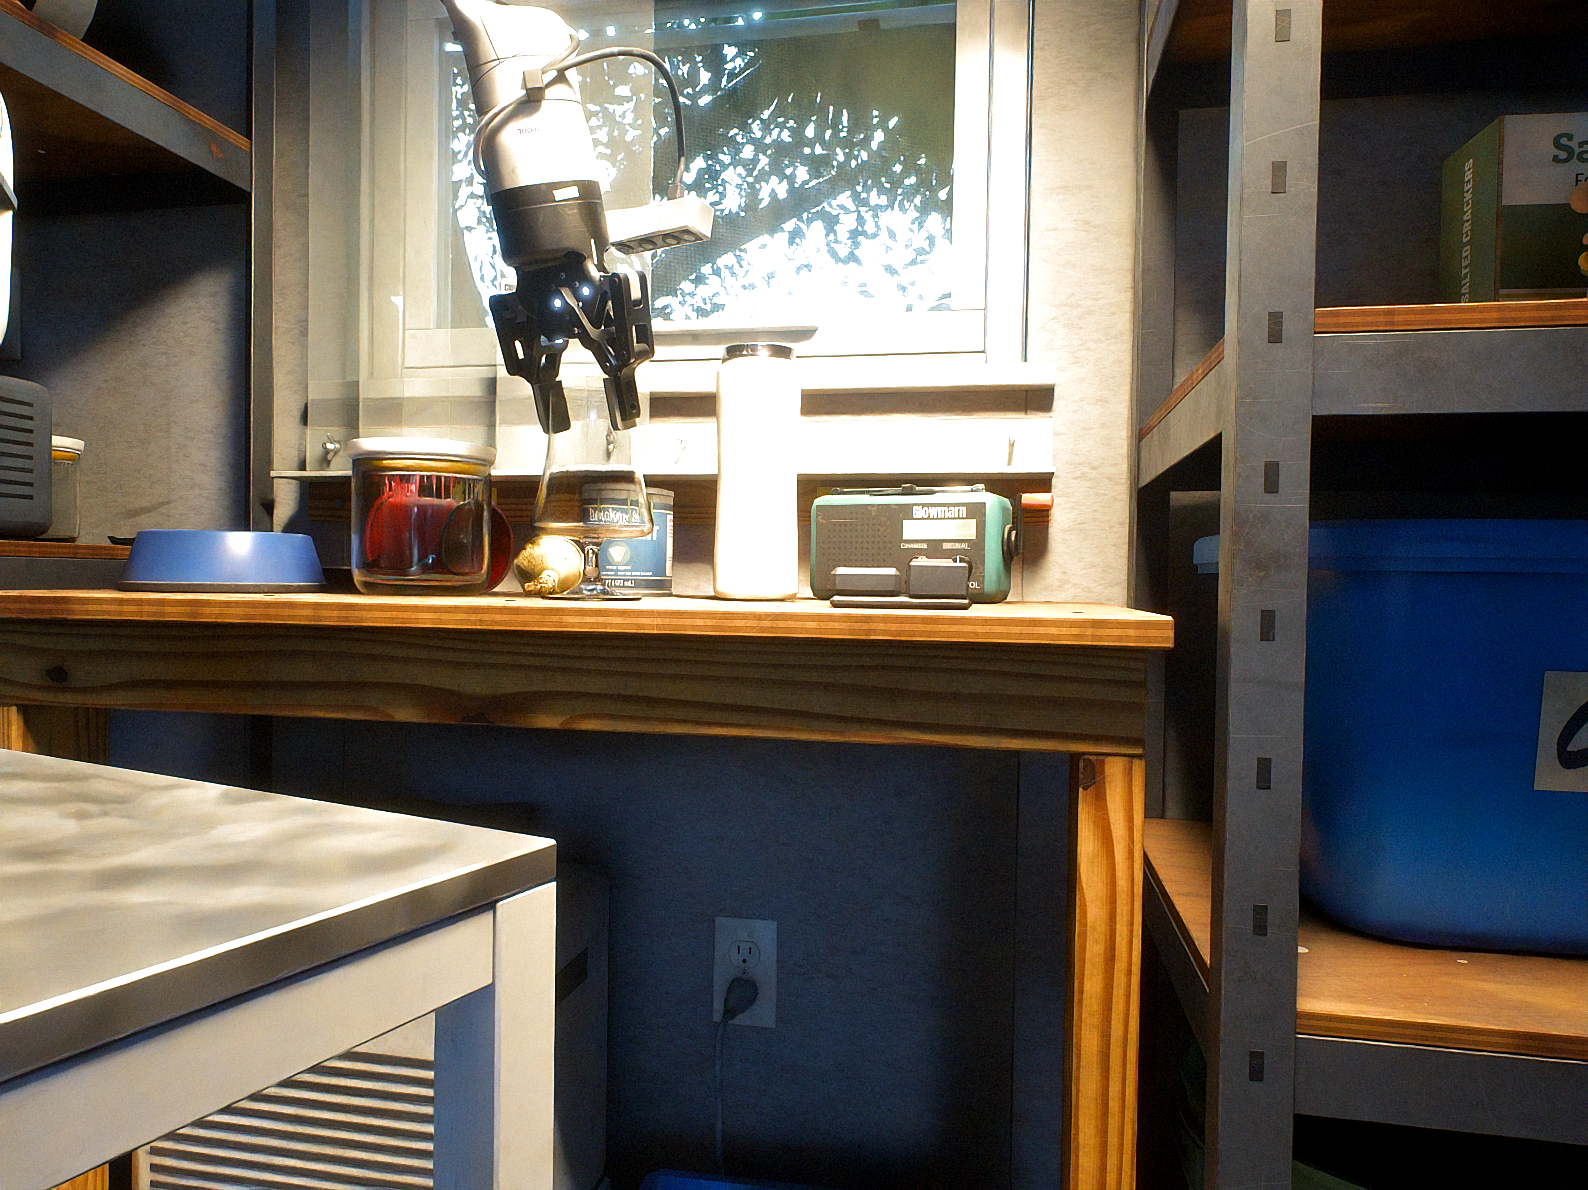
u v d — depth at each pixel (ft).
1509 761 2.015
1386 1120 1.769
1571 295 2.551
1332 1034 1.785
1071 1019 2.181
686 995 3.756
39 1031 0.841
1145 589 3.250
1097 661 2.092
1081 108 3.428
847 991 3.638
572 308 2.369
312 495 3.896
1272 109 1.766
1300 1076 1.795
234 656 2.488
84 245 4.207
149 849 1.314
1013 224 3.622
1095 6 3.414
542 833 3.856
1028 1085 3.519
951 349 3.685
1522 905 2.046
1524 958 2.059
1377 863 2.102
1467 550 1.921
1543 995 1.872
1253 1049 1.799
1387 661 2.035
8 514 3.090
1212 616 3.375
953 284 3.679
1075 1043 2.116
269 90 3.803
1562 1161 2.599
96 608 2.447
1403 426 2.765
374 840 1.375
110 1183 3.427
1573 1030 1.724
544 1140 1.387
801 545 3.642
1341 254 3.280
